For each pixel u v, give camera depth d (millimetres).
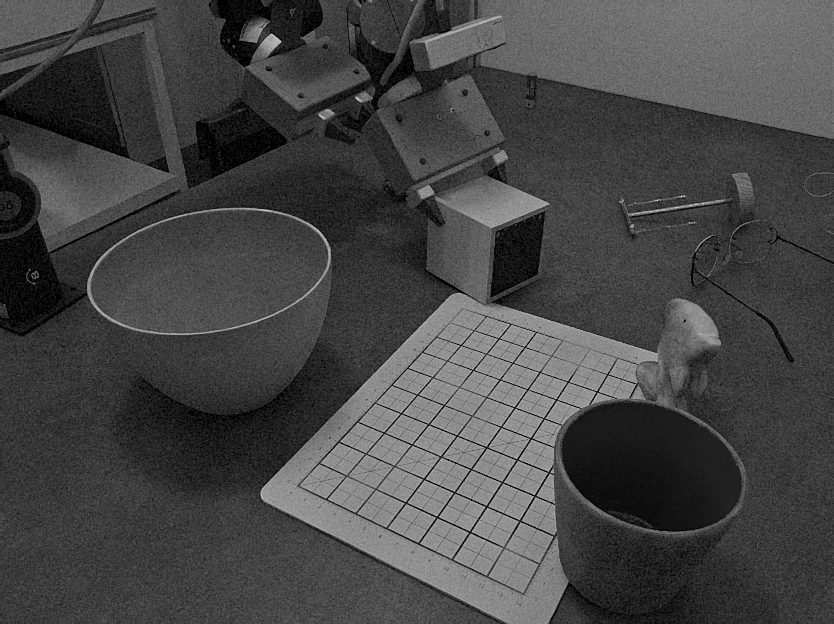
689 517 480
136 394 640
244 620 467
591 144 1042
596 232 846
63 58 2865
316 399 630
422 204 725
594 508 408
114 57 2766
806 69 1018
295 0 748
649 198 910
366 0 667
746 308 723
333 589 484
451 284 757
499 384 636
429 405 617
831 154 1001
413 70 714
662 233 841
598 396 622
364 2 713
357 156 1024
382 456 572
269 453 581
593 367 652
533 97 1144
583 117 1122
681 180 947
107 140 2951
